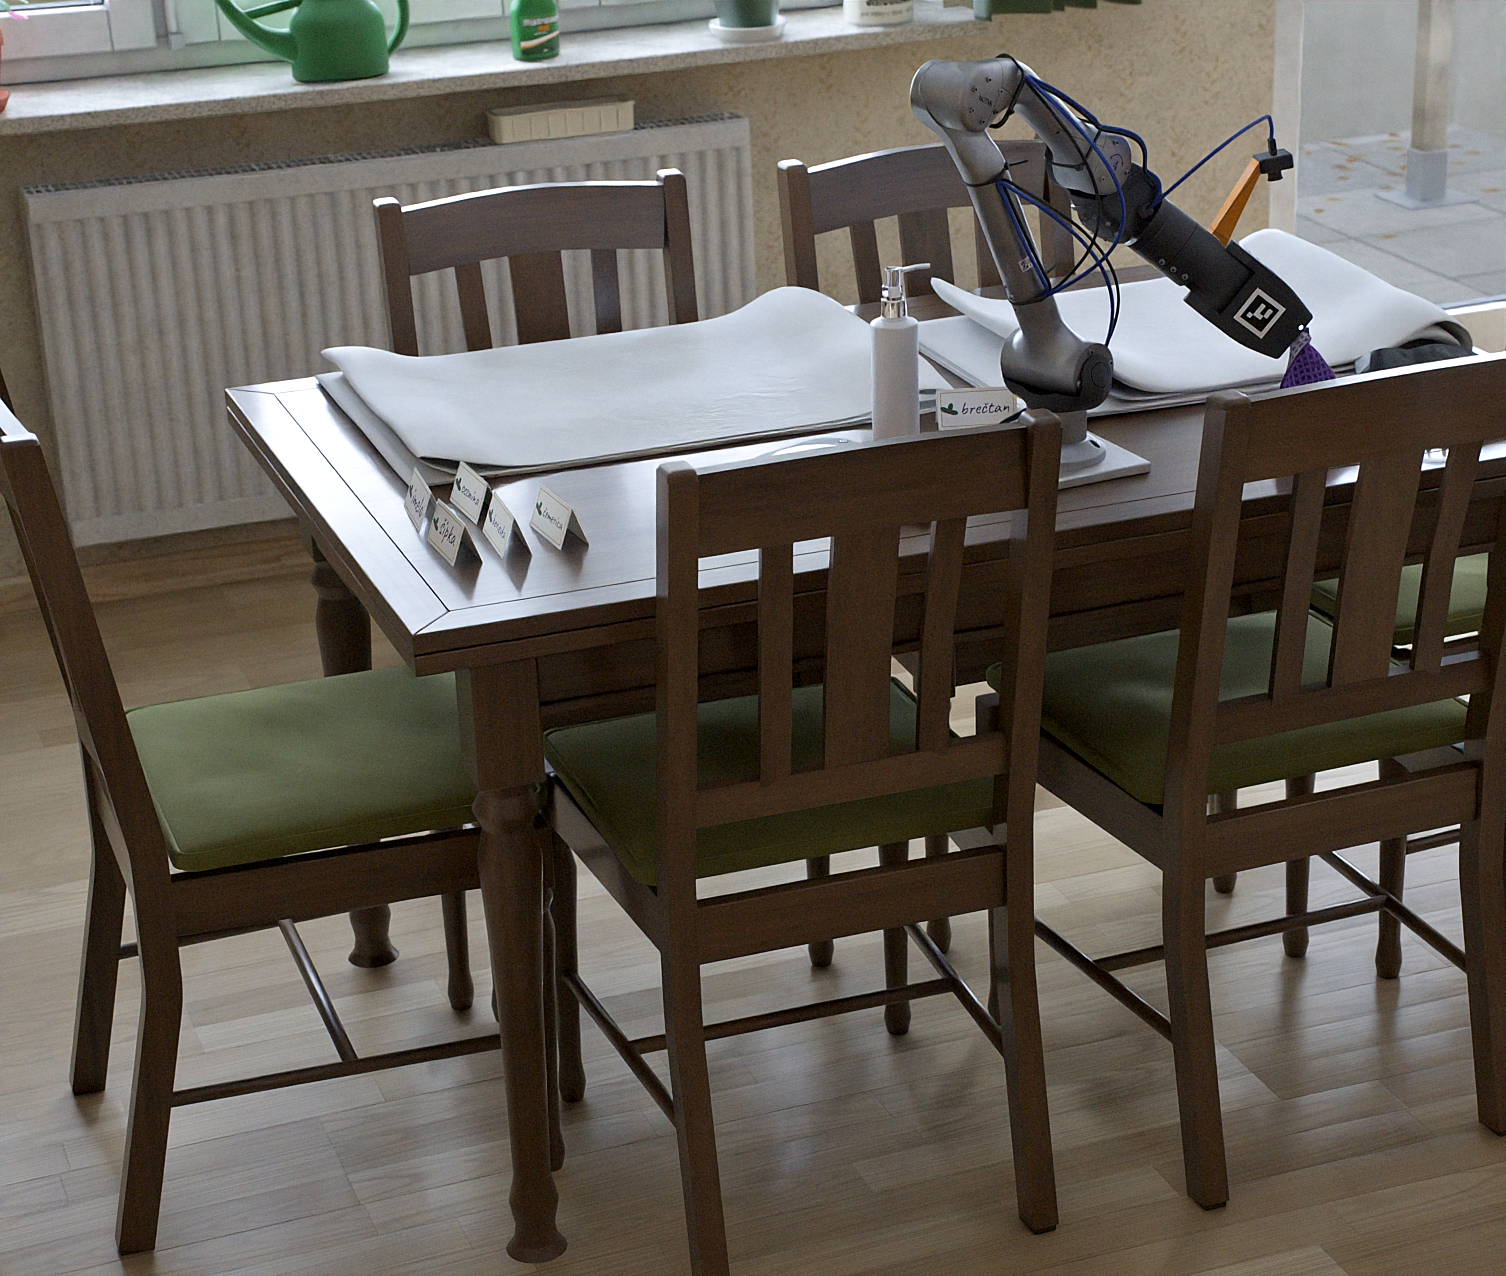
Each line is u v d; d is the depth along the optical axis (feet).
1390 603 10.649
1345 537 11.188
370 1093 12.111
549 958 11.189
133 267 16.435
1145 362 11.893
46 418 16.879
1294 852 11.005
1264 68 18.727
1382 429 10.206
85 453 16.700
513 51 16.866
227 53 16.947
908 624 10.683
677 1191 11.363
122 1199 11.077
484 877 10.443
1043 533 10.053
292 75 16.557
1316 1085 11.918
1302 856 11.025
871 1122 11.765
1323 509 10.840
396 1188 11.459
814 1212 11.199
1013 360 10.993
